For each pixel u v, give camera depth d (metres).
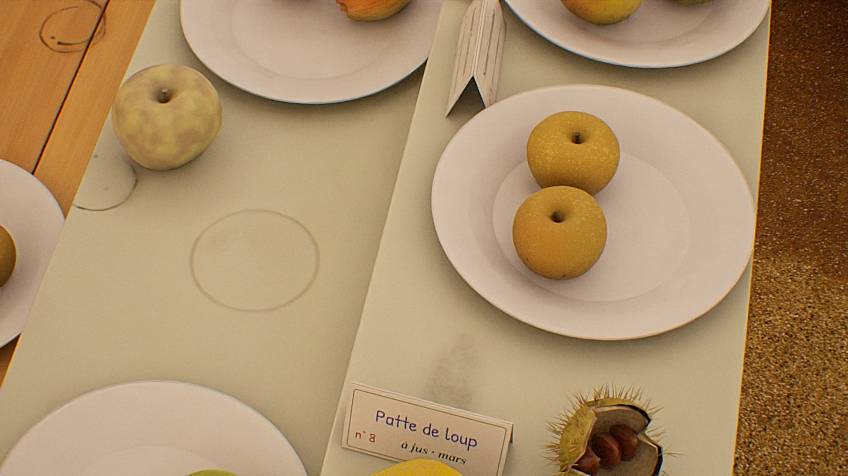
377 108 1.367
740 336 1.121
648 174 1.203
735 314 1.132
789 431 2.209
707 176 1.189
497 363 1.101
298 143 1.342
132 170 1.319
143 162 1.288
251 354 1.219
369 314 1.121
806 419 2.221
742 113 1.244
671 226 1.175
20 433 1.169
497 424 1.018
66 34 1.546
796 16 2.689
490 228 1.165
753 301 2.337
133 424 1.168
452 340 1.111
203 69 1.387
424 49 1.384
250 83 1.355
